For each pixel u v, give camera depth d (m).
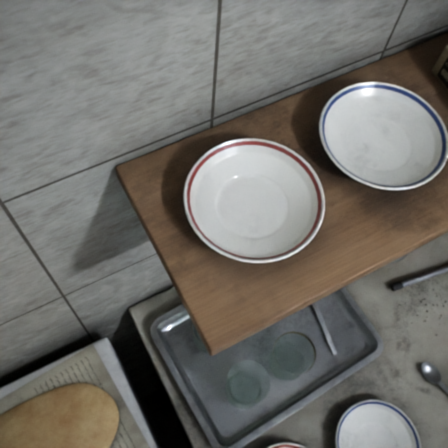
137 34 0.364
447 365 0.812
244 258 0.426
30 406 0.753
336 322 0.829
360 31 0.498
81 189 0.490
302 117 0.518
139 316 0.818
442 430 0.769
